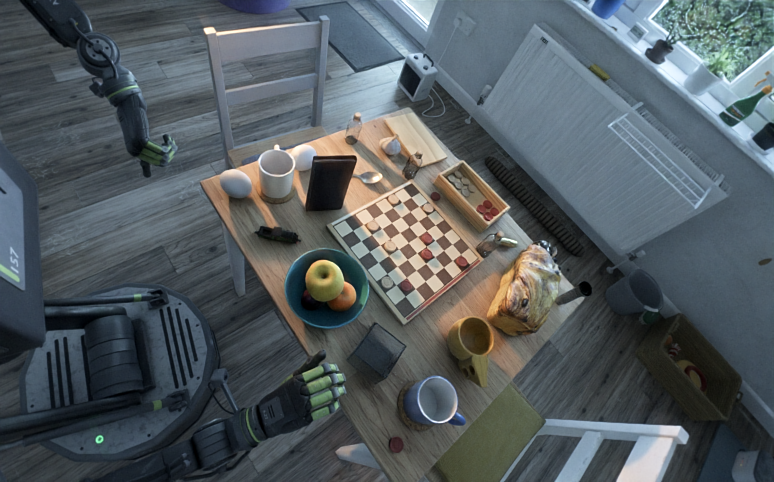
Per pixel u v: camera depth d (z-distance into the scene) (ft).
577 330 5.995
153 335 3.564
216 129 6.074
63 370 3.202
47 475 3.368
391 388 2.401
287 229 2.789
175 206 5.184
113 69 2.018
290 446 4.093
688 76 5.038
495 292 3.014
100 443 3.017
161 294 3.760
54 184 4.848
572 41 5.950
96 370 2.991
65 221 4.646
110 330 3.153
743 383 6.032
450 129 7.735
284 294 2.527
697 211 5.233
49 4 1.849
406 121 3.724
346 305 2.383
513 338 2.840
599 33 5.595
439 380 2.241
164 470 1.711
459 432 2.372
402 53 8.714
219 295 4.731
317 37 3.786
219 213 2.705
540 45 5.976
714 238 5.554
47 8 1.846
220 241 5.107
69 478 3.408
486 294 2.980
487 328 2.562
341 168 2.525
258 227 2.731
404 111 3.872
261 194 2.860
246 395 4.235
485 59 7.342
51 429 2.505
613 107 5.513
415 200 3.236
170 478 1.704
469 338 2.677
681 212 5.407
